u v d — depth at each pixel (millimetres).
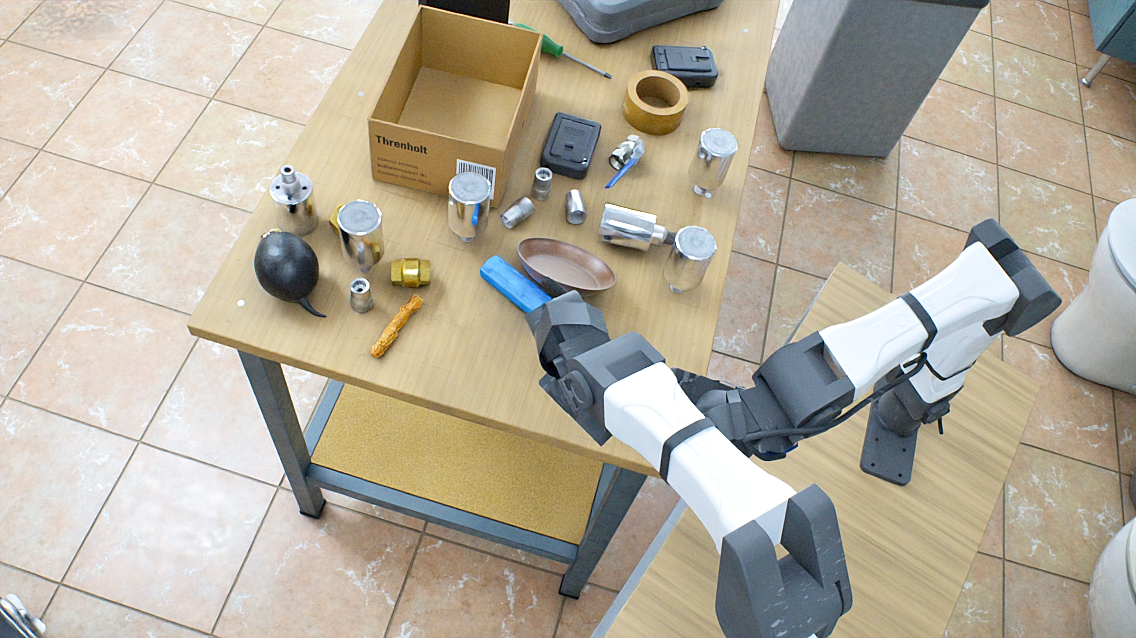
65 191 2225
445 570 1858
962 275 808
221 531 1832
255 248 1229
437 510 1680
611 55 1541
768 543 624
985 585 2005
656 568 1058
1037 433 2248
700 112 1496
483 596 1840
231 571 1792
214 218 2245
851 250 2487
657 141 1446
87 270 2113
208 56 2540
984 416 1239
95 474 1855
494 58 1413
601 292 1272
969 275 806
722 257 1336
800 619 651
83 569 1749
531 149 1398
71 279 2094
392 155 1268
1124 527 1711
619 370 776
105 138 2332
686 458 693
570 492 1736
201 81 2485
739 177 1429
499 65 1424
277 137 2414
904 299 813
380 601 1805
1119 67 3156
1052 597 2011
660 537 1826
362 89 1417
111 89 2425
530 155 1391
